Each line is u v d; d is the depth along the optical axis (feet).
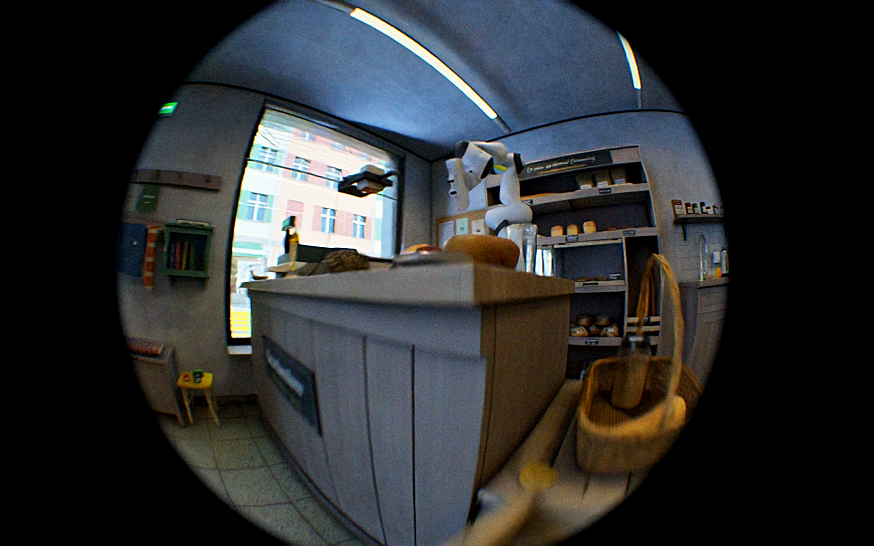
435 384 1.052
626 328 4.250
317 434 1.939
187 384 2.773
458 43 3.973
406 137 8.309
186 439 1.956
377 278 1.052
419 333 1.051
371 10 2.867
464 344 0.899
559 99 5.389
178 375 3.213
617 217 5.371
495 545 0.192
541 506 0.245
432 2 2.715
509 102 6.021
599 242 4.867
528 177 6.166
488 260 1.594
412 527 1.057
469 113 6.795
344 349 1.570
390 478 1.223
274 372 2.787
